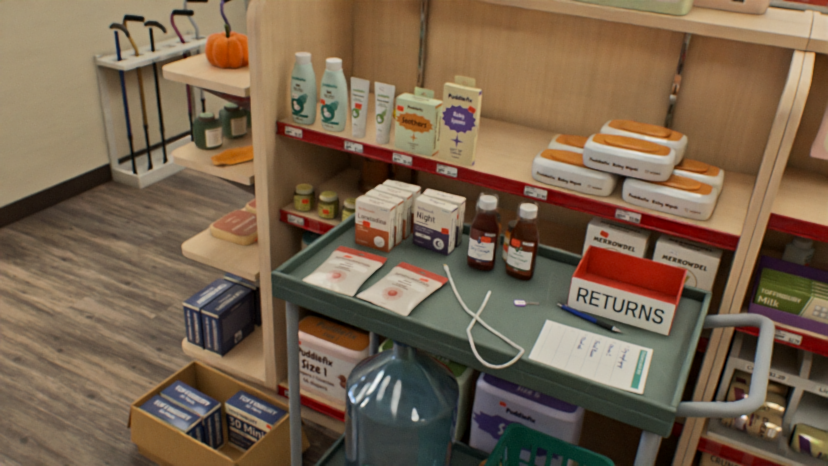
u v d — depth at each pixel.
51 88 3.412
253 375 2.359
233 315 2.428
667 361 1.336
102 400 2.408
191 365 2.313
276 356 2.273
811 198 1.595
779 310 1.556
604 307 1.442
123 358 2.602
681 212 1.561
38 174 3.471
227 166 2.071
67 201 3.639
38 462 2.163
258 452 2.021
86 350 2.630
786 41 1.551
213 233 2.332
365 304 1.402
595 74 1.896
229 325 2.421
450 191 2.242
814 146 1.568
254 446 2.014
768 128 1.756
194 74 1.977
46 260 3.147
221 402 2.330
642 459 1.268
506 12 1.939
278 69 1.901
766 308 1.559
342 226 1.684
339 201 2.140
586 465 1.790
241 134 2.253
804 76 1.364
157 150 4.093
